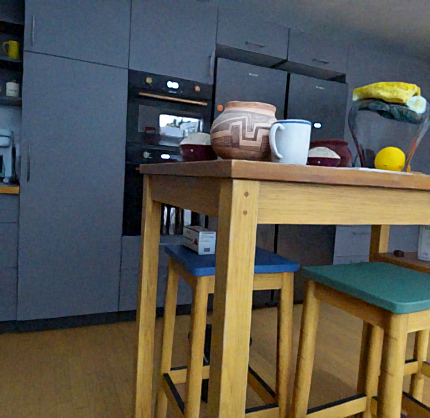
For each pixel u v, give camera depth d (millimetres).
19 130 2579
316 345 2284
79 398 1604
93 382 1735
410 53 3772
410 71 3316
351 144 3102
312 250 2967
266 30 2648
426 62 4006
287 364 1162
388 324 847
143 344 1242
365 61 3084
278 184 690
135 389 1257
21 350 1993
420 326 875
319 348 2244
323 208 739
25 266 2131
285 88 2721
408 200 839
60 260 2207
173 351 2089
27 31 2029
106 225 2300
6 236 2095
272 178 649
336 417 1197
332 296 1017
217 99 2503
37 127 2094
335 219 755
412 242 3527
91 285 2296
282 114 2731
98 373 1816
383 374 851
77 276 2256
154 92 2352
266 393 1261
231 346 657
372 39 3480
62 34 2104
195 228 1240
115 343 2147
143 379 1253
